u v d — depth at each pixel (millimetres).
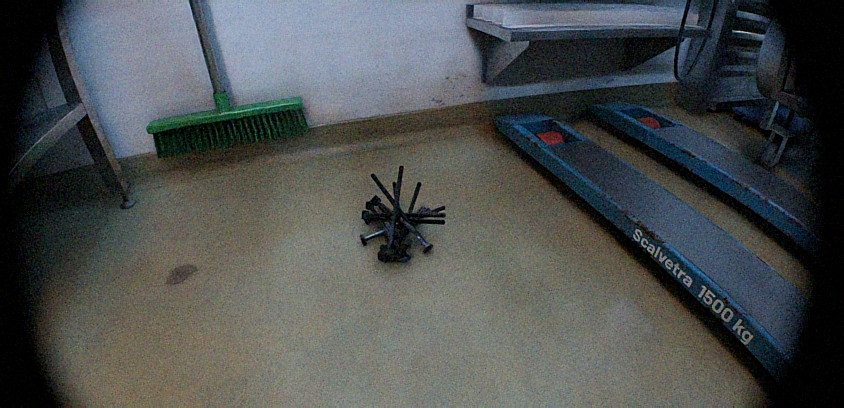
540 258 711
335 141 1098
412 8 954
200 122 888
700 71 1281
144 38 795
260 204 891
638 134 1045
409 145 1141
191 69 871
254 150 1037
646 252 651
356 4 908
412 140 1158
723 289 515
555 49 1147
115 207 899
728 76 1314
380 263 711
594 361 524
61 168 883
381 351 553
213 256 737
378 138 1134
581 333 566
